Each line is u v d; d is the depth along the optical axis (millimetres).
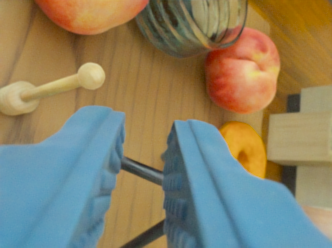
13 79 223
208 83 346
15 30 225
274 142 2016
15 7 226
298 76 2451
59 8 198
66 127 57
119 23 236
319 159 1796
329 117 1817
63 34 252
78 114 65
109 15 208
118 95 286
